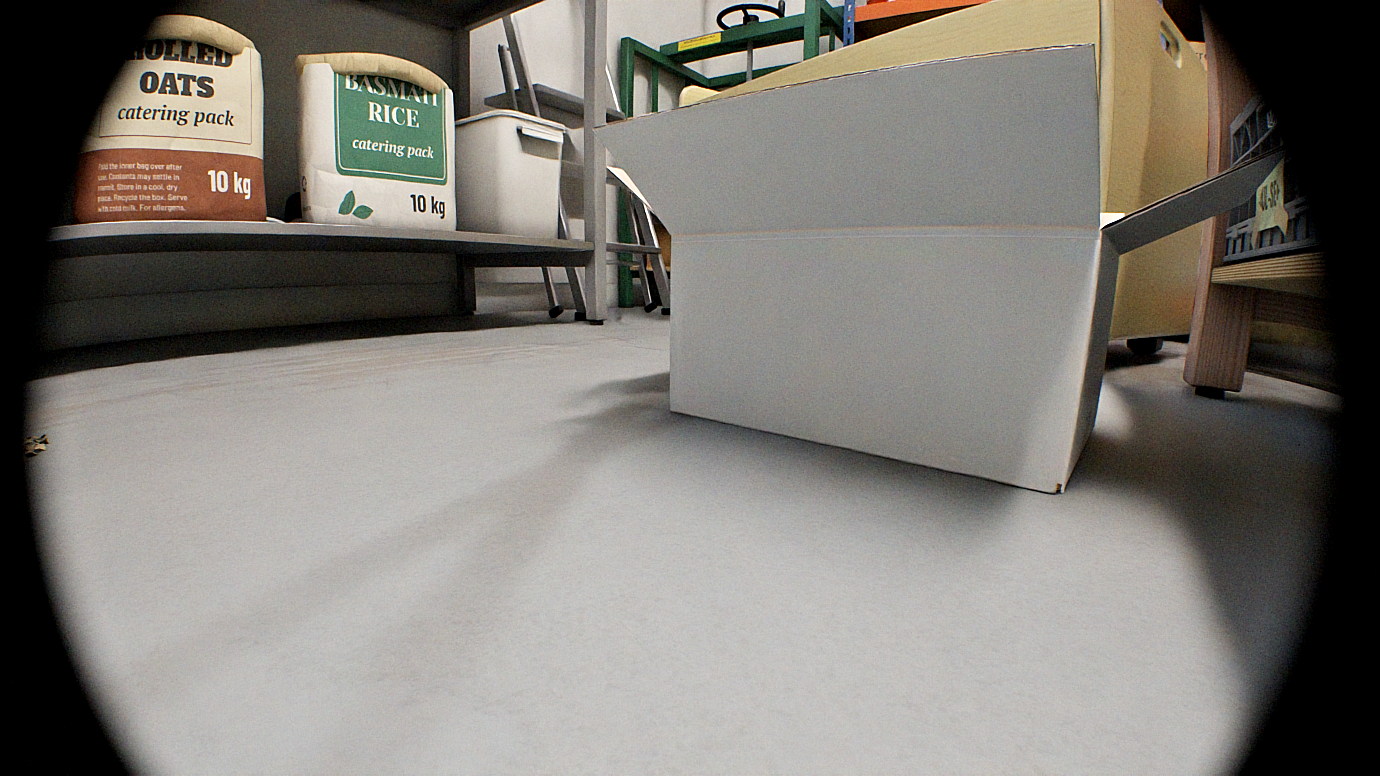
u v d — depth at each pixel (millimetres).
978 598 211
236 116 819
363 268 1501
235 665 158
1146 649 174
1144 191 786
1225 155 580
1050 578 224
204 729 131
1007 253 313
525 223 1268
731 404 459
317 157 960
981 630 190
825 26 1951
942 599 210
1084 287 291
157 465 329
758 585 220
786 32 2022
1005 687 161
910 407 366
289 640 173
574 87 2009
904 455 373
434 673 164
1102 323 367
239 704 143
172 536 237
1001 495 318
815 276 394
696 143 362
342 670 162
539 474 338
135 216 728
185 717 134
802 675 169
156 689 142
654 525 271
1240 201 358
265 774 121
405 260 1599
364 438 403
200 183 796
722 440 419
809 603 208
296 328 1272
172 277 1129
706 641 184
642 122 365
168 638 166
